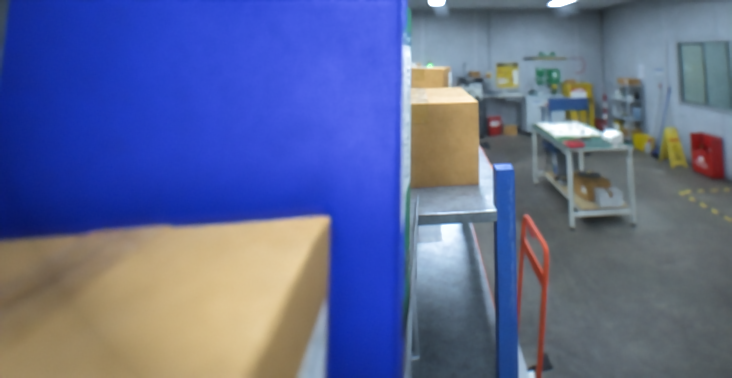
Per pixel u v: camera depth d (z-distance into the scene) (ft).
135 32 0.933
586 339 8.502
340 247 0.929
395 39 0.996
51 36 0.913
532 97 29.185
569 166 13.925
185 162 0.913
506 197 2.595
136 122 0.912
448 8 30.787
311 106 0.957
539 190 17.606
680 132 22.246
